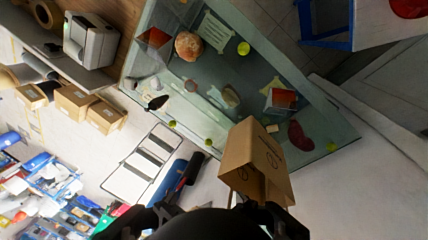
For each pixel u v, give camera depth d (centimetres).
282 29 118.0
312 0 89.6
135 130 220.9
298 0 95.0
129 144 243.4
